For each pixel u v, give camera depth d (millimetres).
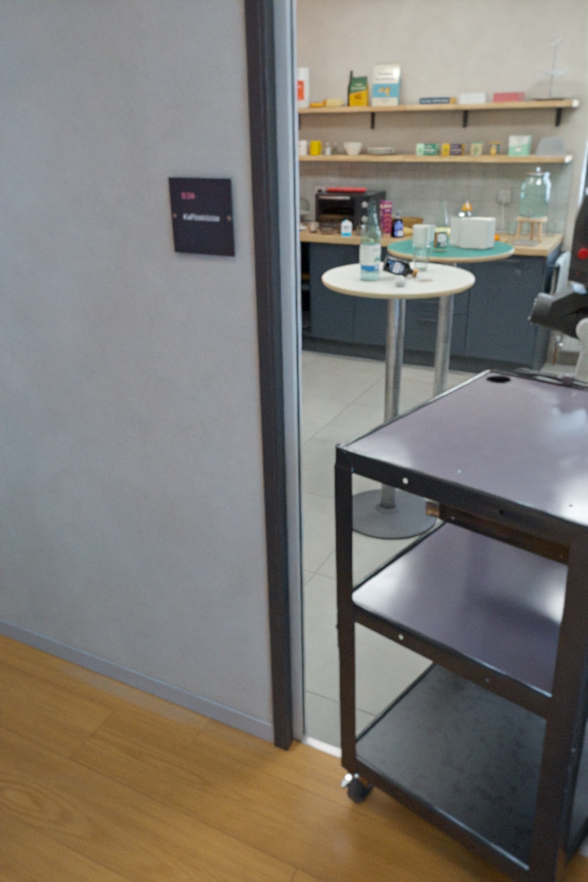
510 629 1545
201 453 1830
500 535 1362
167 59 1467
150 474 1944
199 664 2152
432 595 1667
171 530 1989
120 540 2105
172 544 2009
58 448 2078
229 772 2035
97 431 1976
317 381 5002
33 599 2429
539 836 1470
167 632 2165
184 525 1958
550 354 5271
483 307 4790
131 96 1537
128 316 1771
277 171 1471
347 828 1870
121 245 1699
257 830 1870
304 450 3976
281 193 1495
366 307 5177
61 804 1953
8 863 1803
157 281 1690
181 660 2185
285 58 1386
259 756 2084
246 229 1530
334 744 2118
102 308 1800
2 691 2342
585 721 1352
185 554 1999
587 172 4827
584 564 1200
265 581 1896
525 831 1629
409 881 1740
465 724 1924
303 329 5582
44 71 1615
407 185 5285
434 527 1932
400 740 1882
